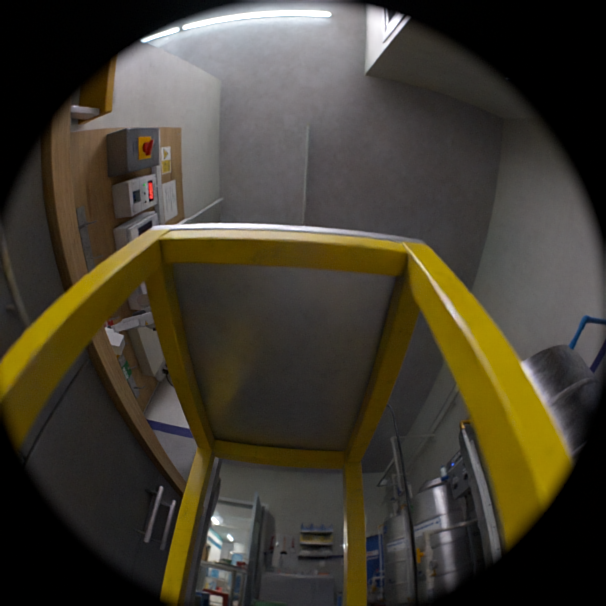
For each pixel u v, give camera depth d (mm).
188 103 1206
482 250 2185
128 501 400
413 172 1901
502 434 102
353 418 465
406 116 1650
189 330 380
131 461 445
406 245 281
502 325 1876
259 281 333
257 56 1437
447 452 2468
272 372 413
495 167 1743
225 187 2064
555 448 76
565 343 1117
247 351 393
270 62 1471
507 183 1664
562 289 1163
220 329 375
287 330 370
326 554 2985
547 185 1175
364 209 2112
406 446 3663
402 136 1749
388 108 1633
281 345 384
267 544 3273
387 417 3489
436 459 2673
